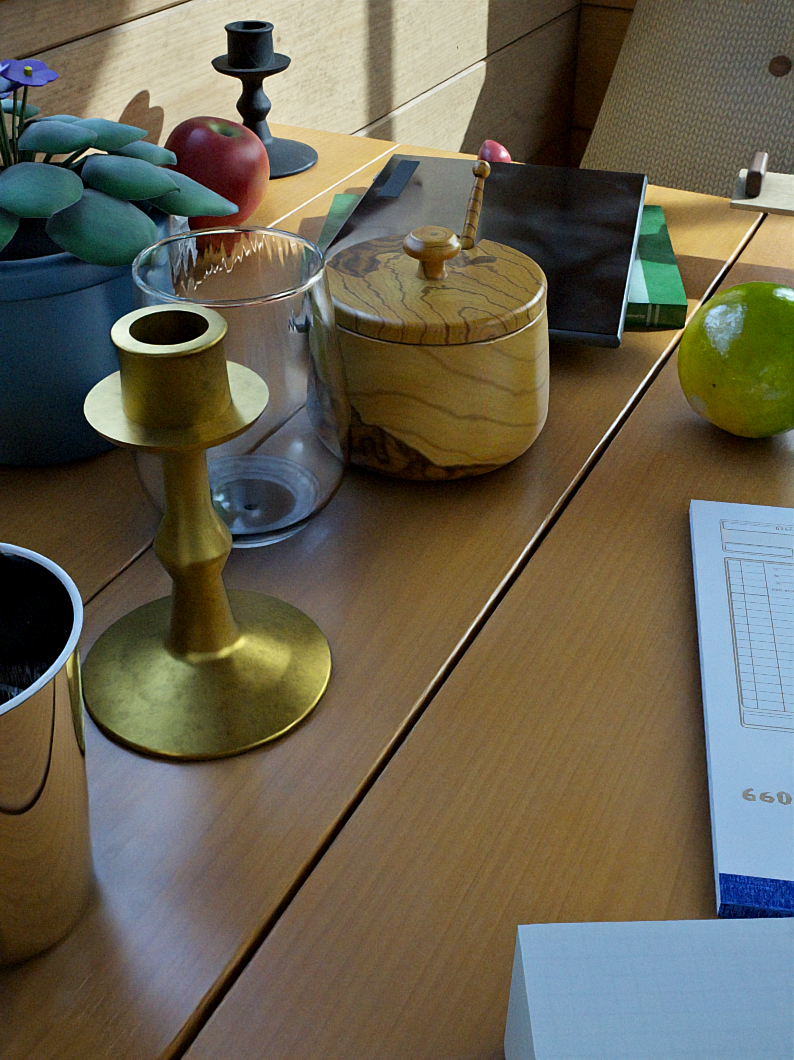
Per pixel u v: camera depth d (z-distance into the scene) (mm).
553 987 274
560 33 1569
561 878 363
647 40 1464
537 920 351
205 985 333
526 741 410
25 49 741
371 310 498
